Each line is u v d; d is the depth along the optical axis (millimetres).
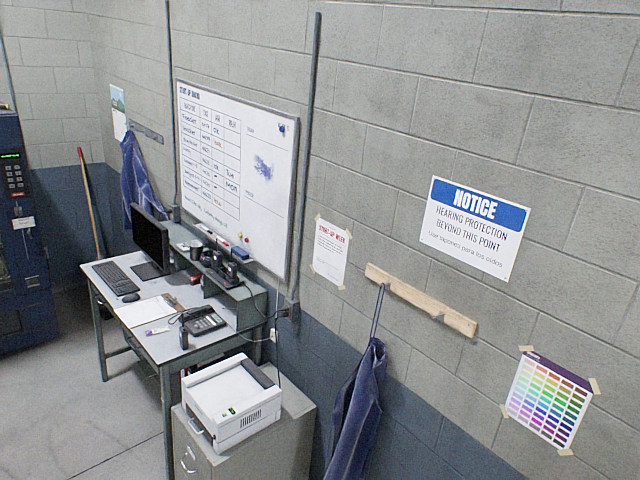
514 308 1507
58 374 3531
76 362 3661
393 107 1689
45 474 2798
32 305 3601
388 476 2193
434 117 1570
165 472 2873
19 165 3180
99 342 3339
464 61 1447
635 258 1218
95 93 4040
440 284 1708
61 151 4041
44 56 3705
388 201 1808
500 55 1360
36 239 3433
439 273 1700
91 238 4504
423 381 1884
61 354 3728
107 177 4350
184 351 2406
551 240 1368
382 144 1766
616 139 1190
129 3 3147
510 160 1406
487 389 1658
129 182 3679
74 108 3979
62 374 3534
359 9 1707
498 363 1599
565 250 1345
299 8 1940
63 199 4202
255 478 2374
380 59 1685
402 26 1586
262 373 2397
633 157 1171
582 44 1200
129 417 3224
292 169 2183
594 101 1207
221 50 2446
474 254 1570
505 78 1364
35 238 3426
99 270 3004
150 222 2868
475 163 1495
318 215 2147
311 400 2553
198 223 3121
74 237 4395
